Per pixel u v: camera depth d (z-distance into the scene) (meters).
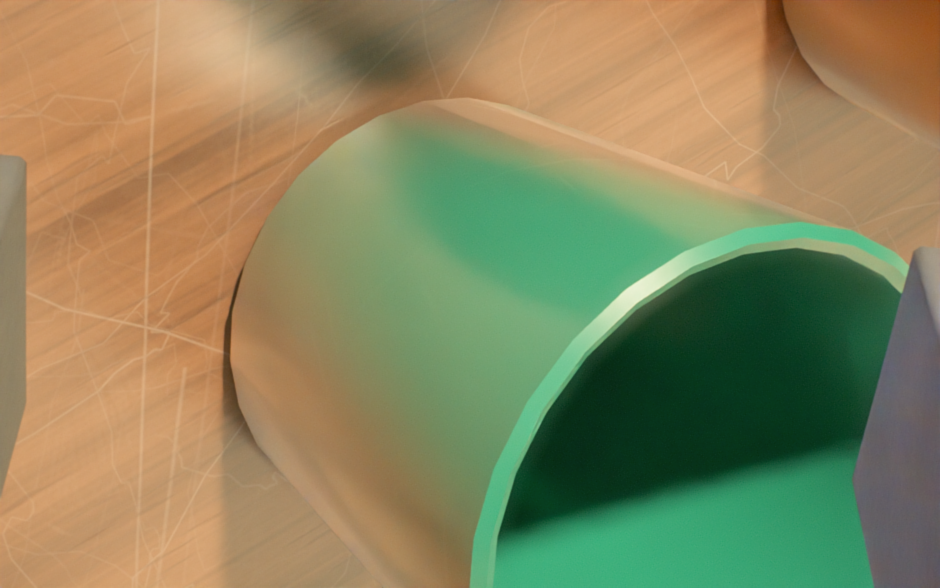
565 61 0.317
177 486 0.307
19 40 0.273
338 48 0.297
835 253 0.358
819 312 0.360
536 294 0.329
